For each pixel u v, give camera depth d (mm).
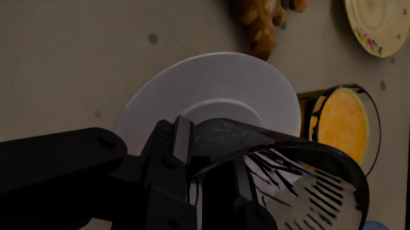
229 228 106
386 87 480
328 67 422
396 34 467
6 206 62
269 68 185
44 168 69
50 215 86
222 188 124
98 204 91
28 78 260
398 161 492
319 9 415
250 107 192
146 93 173
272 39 334
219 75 179
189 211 76
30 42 261
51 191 71
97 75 285
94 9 284
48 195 71
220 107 185
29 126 260
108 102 289
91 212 91
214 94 184
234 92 187
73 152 78
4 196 60
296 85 395
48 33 267
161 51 313
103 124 287
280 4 352
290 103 202
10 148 68
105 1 289
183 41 324
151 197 73
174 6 320
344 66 437
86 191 88
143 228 64
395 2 473
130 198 93
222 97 186
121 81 295
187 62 170
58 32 270
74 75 276
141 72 304
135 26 301
